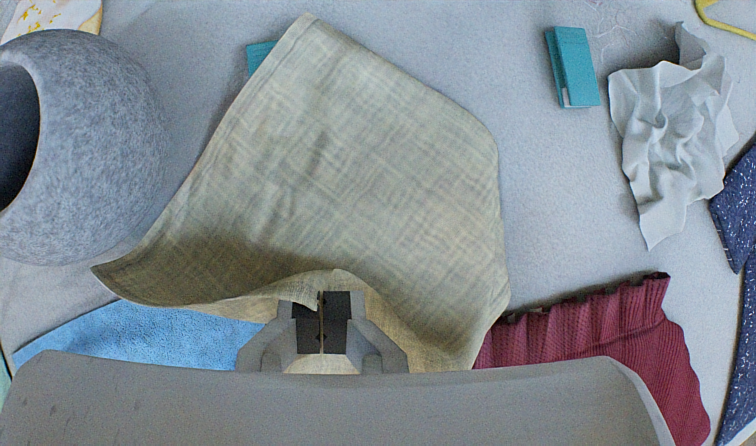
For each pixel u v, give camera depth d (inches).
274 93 7.40
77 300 7.77
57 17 6.43
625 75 8.56
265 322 7.51
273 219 7.49
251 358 5.04
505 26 8.49
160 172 6.18
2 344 7.49
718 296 10.25
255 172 7.54
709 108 9.42
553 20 8.63
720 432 10.90
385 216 7.61
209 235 7.86
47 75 3.67
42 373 3.88
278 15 7.83
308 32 7.21
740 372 10.45
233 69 7.83
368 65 7.51
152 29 7.47
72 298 7.74
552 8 8.60
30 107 5.22
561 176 8.99
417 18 8.22
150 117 5.49
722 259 10.14
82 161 4.23
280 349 5.59
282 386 4.39
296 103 7.46
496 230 8.54
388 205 7.63
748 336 10.28
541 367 4.84
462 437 4.00
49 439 3.23
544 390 4.51
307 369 7.79
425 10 8.22
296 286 6.11
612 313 8.97
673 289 9.85
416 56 8.30
